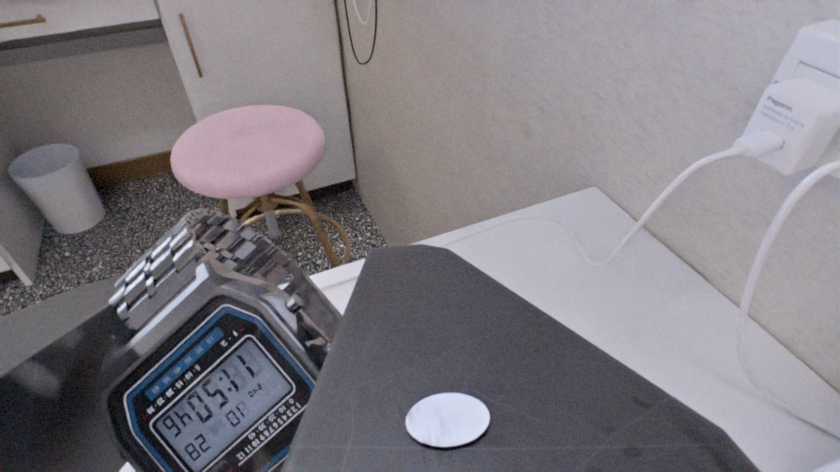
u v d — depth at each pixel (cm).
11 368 6.2
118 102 168.4
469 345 5.4
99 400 7.6
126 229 165.0
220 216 10.0
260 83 135.9
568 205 52.6
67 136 168.5
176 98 175.3
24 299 143.0
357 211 170.2
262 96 138.4
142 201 176.0
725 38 36.9
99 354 7.7
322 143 106.9
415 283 7.4
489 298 6.5
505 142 71.2
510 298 6.5
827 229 34.1
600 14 47.6
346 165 164.7
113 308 8.1
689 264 46.2
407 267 8.1
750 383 36.9
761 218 38.3
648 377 37.4
